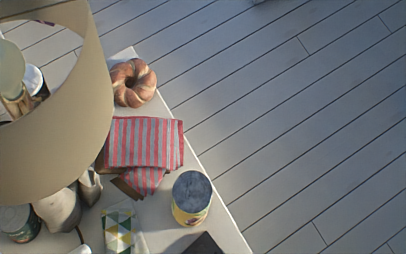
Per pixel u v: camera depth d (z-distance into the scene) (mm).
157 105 1094
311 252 1576
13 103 651
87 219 993
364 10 1932
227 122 1718
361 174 1683
